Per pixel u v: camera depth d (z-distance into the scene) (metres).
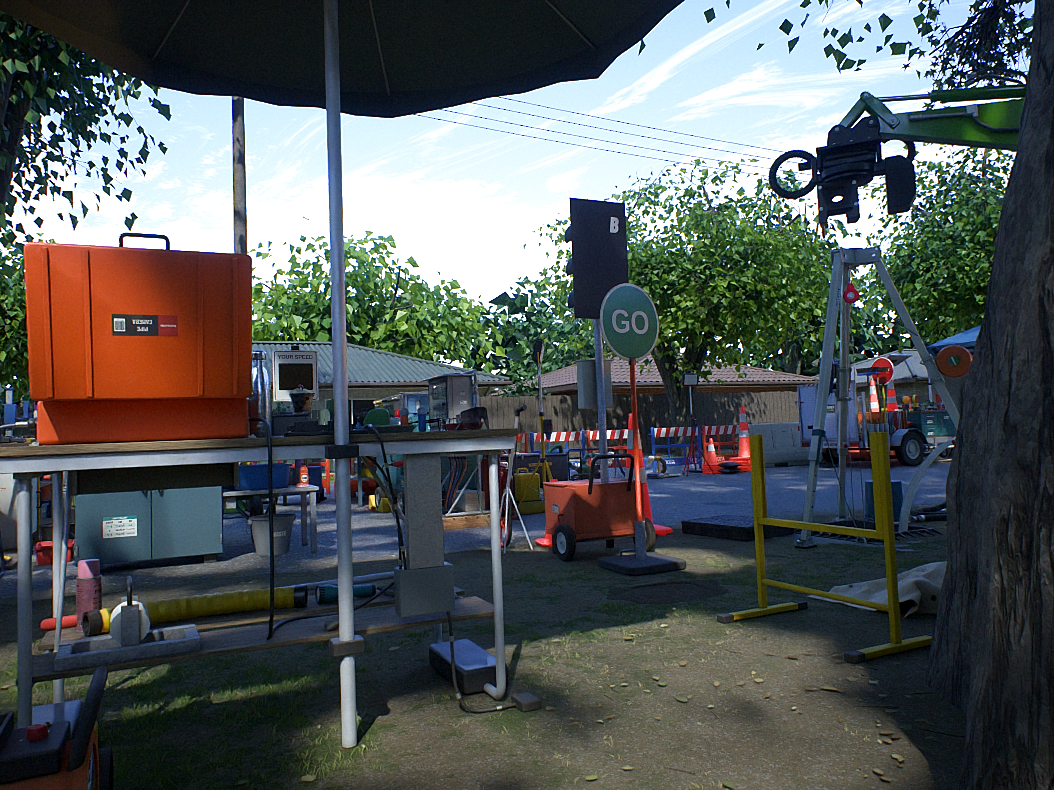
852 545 4.788
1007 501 1.436
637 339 4.417
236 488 5.308
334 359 2.016
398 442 2.115
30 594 1.776
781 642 2.749
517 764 1.824
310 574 4.521
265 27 2.831
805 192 5.467
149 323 1.829
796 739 1.905
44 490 7.684
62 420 1.857
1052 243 1.411
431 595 2.153
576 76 3.005
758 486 3.151
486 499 7.193
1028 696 1.363
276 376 9.776
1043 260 1.428
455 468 7.204
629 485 4.765
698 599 3.477
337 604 2.435
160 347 1.848
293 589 2.399
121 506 4.902
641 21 2.694
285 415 2.338
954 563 2.160
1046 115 1.476
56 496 2.300
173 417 1.958
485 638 2.960
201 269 1.851
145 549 4.942
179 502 5.043
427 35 2.935
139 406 1.928
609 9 2.711
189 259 1.841
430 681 2.468
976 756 1.449
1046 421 1.381
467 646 2.588
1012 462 1.439
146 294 1.816
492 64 3.047
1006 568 1.426
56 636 2.037
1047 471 1.361
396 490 7.965
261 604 2.365
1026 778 1.351
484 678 2.339
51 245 1.721
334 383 2.014
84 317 1.771
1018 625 1.397
